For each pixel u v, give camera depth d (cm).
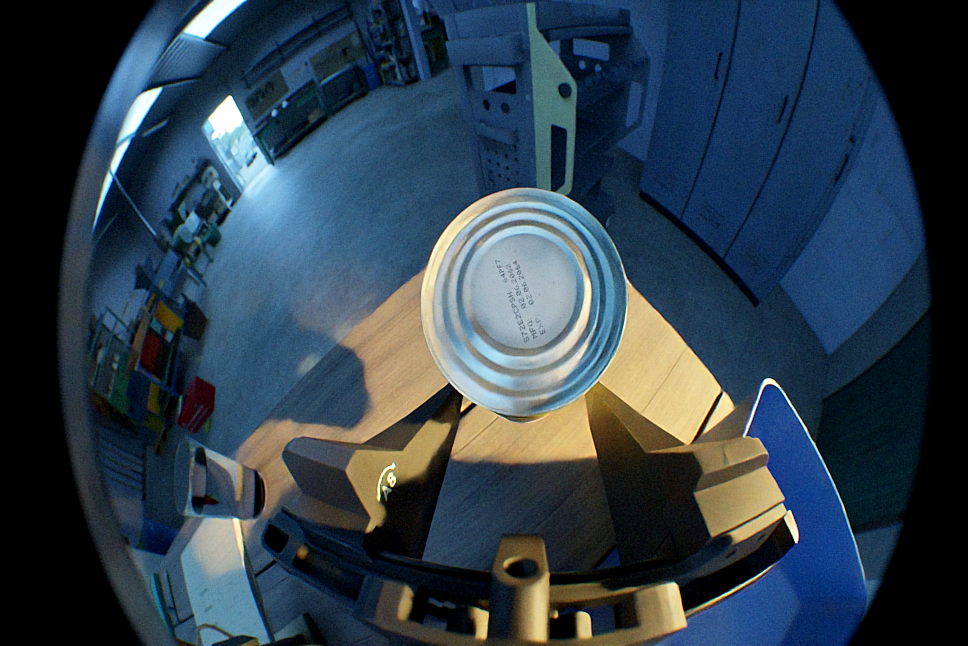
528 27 39.1
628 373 22.9
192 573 13.1
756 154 61.4
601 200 131.2
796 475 8.5
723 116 66.7
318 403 26.4
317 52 329.1
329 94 421.5
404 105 310.1
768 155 55.8
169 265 153.7
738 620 9.2
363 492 5.3
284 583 16.7
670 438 6.7
